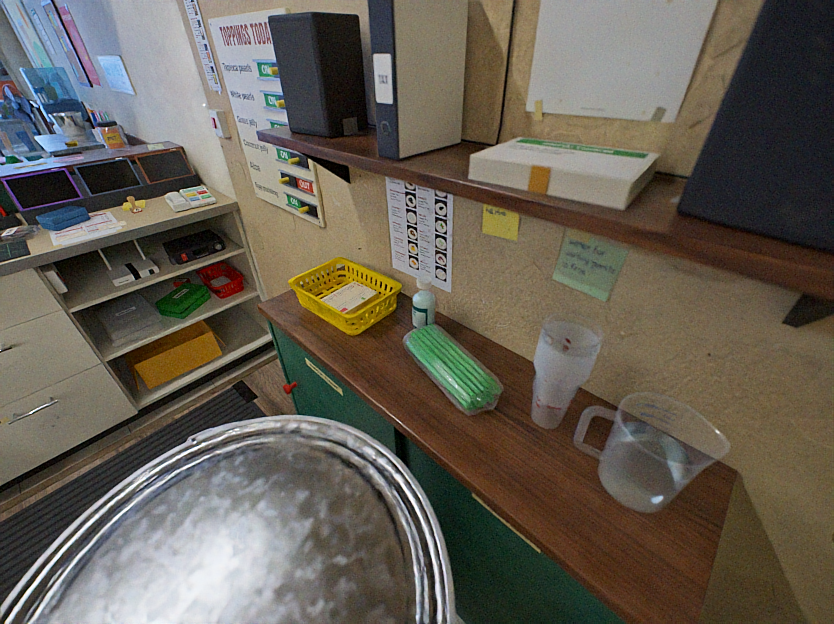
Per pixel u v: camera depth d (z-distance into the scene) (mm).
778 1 274
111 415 1627
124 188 1611
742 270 318
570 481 581
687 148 461
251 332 2156
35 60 4087
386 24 484
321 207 1137
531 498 561
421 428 667
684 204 370
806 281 292
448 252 839
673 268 531
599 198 405
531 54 539
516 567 680
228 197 1673
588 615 579
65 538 524
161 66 1569
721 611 744
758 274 312
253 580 478
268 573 484
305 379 1042
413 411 698
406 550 507
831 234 297
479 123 645
